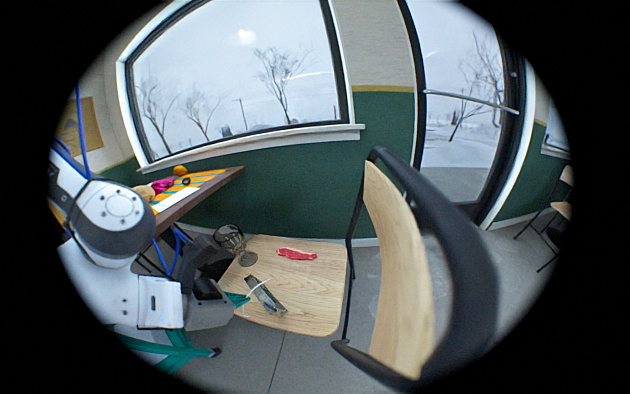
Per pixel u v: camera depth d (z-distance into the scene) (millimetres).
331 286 319
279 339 382
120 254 62
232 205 866
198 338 313
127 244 71
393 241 145
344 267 373
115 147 730
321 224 834
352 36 302
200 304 124
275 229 928
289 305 275
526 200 455
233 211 898
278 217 855
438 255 672
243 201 827
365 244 876
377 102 444
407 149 522
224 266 804
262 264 409
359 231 827
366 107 463
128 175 919
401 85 385
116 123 611
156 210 278
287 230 914
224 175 486
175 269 742
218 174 509
